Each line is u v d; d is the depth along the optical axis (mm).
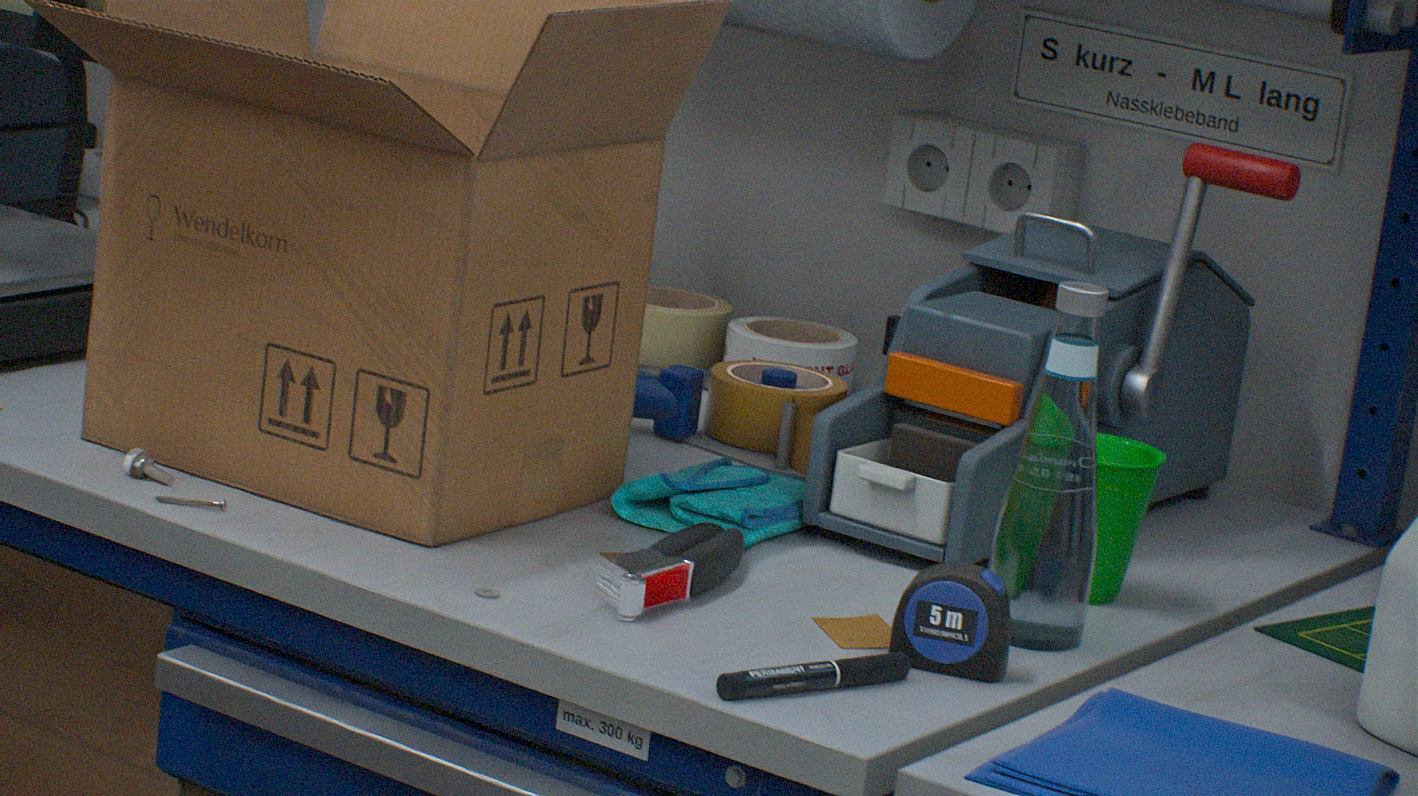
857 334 2886
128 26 2193
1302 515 2610
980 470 2292
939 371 2369
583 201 2292
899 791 1928
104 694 2680
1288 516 2602
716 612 2179
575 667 2050
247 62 2164
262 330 2289
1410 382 2537
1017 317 2392
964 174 2747
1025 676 2126
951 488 2305
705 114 2945
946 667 2106
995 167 2729
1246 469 2692
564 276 2294
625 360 2384
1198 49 2663
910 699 2053
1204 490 2618
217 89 2260
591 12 2167
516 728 2117
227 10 2438
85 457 2352
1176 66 2676
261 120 2263
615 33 2210
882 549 2372
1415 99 2488
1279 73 2626
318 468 2278
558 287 2291
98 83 3360
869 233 2866
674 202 2977
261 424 2301
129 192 2337
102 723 2689
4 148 3053
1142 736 2013
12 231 2718
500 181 2202
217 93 2270
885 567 2328
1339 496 2567
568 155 2262
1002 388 2342
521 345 2269
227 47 2147
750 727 1981
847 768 1946
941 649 2101
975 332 2364
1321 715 2119
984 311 2398
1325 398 2644
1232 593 2370
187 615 2281
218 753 2258
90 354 2378
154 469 2309
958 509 2296
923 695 2064
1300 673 2202
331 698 2188
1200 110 2669
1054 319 2401
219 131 2284
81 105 2967
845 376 2765
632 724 2063
